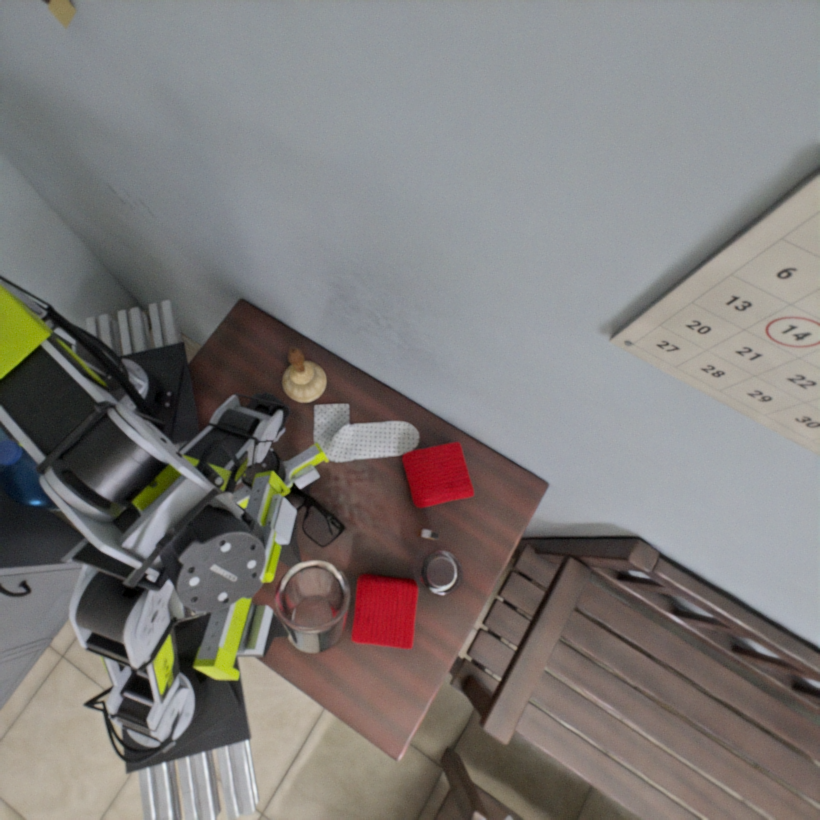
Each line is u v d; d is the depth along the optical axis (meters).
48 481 0.310
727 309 0.324
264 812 1.448
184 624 0.754
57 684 1.542
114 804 1.455
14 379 0.350
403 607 0.771
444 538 0.831
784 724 1.133
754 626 0.789
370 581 0.779
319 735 1.500
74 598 0.412
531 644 0.973
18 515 1.466
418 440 0.875
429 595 0.807
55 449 0.318
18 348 0.355
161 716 0.577
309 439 0.878
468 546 0.827
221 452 0.552
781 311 0.302
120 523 0.426
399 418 0.888
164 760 0.706
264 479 0.489
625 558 0.822
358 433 0.878
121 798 1.459
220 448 0.558
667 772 1.109
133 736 0.641
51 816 1.448
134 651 0.427
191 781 0.705
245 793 0.699
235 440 0.580
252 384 0.907
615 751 1.120
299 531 0.836
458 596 0.806
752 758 1.115
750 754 1.117
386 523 0.838
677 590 0.827
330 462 0.867
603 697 1.150
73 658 1.561
